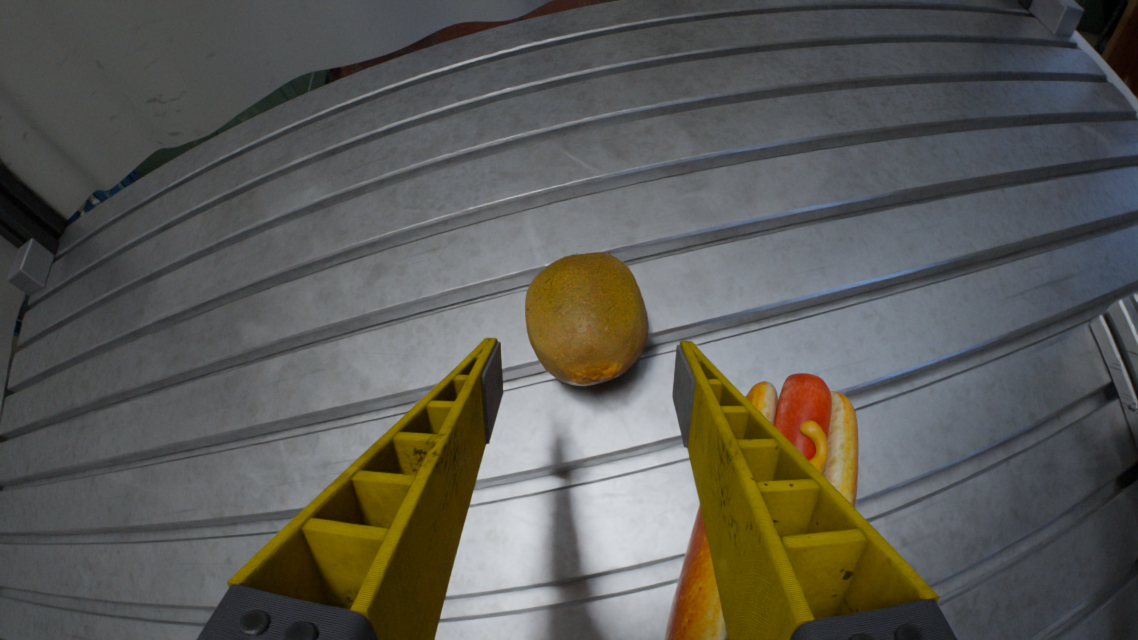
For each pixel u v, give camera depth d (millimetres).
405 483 88
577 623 186
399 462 105
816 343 220
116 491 237
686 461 208
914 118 267
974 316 212
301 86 1259
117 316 297
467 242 268
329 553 75
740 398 122
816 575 74
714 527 106
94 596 208
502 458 219
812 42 309
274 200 309
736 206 255
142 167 871
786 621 61
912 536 178
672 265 245
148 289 300
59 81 265
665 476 206
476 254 263
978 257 228
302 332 261
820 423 158
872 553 70
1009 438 195
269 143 339
